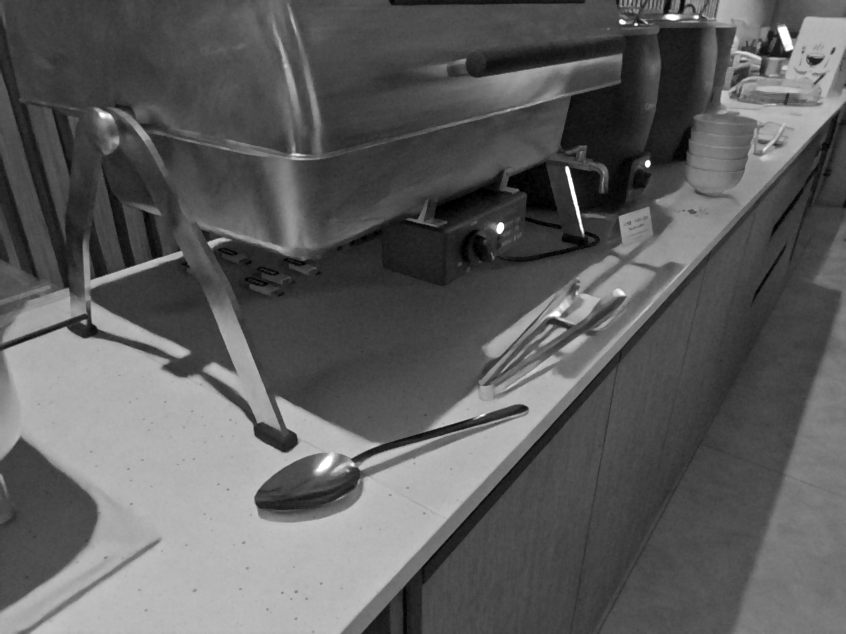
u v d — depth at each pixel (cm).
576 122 101.8
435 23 51.0
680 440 155.9
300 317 75.7
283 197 50.4
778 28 348.3
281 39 39.9
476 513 57.5
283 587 41.1
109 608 39.7
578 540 95.1
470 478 50.6
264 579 41.7
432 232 64.4
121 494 48.7
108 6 48.4
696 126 119.6
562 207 98.5
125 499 48.2
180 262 91.0
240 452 53.2
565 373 64.9
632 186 111.6
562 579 93.7
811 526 163.4
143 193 62.5
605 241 100.2
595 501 97.1
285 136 42.2
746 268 165.7
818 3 382.8
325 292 82.2
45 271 80.2
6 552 43.6
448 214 68.0
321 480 49.9
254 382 52.8
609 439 93.0
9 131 72.6
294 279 85.9
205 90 45.2
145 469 51.3
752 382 224.6
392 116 47.8
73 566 42.5
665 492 160.5
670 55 128.2
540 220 109.7
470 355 68.0
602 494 99.8
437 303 79.5
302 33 40.3
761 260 188.9
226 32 41.8
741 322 192.5
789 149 163.5
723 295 145.8
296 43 40.2
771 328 261.7
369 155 54.0
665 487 157.8
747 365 235.0
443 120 53.3
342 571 42.3
